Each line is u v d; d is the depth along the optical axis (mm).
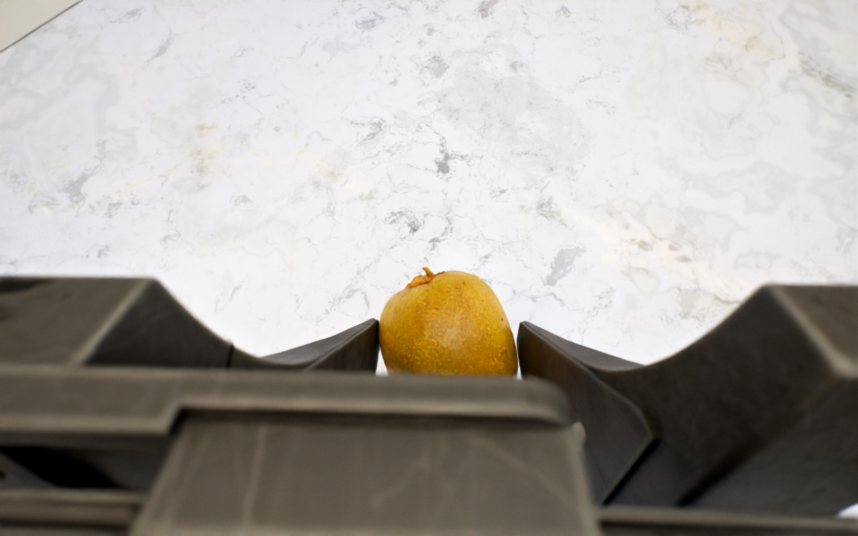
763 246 268
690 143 291
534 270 263
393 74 309
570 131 294
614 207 276
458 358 131
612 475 72
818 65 311
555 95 303
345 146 290
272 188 280
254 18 325
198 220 273
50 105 300
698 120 296
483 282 149
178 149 289
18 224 272
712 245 268
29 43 317
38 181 282
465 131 294
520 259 265
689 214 274
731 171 284
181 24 323
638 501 65
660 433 58
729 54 314
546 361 113
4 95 303
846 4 329
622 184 281
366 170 284
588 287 260
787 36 319
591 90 304
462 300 136
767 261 265
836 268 263
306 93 303
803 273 262
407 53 314
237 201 277
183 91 304
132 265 264
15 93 304
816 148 289
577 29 321
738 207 276
